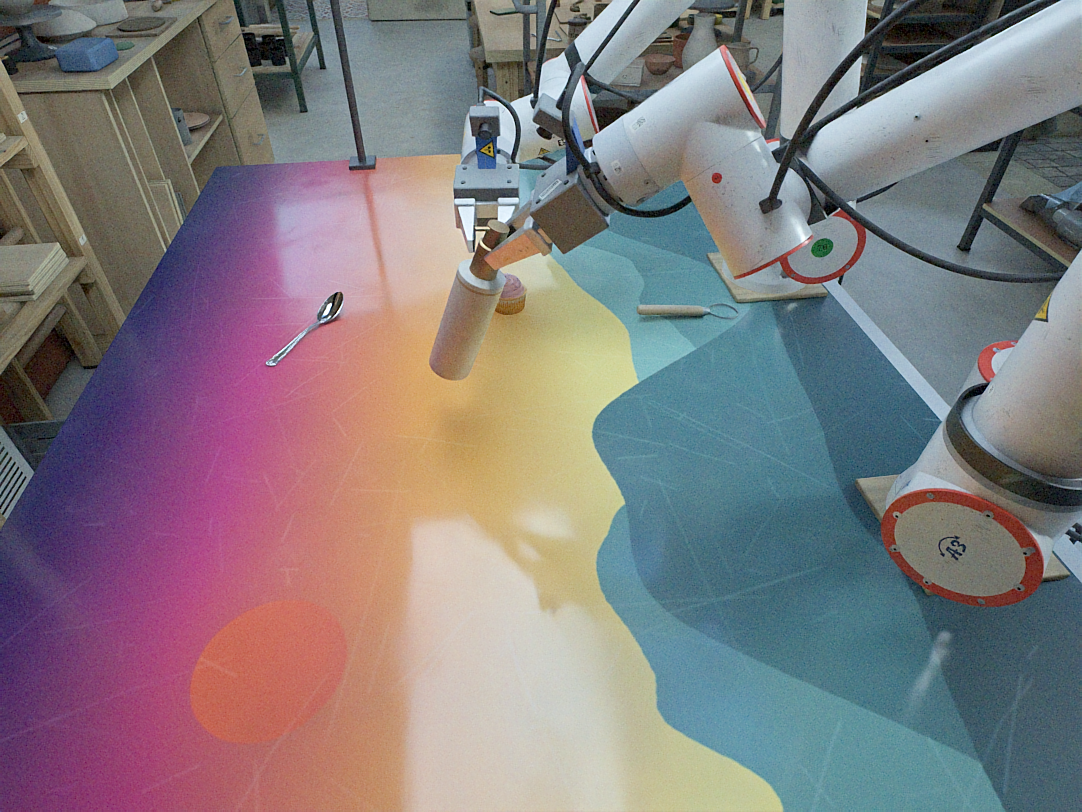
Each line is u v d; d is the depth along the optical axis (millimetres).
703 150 588
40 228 2039
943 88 540
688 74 586
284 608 692
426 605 694
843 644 660
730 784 565
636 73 2156
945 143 557
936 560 567
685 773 571
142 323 1086
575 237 670
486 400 939
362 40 5732
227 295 1150
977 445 504
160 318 1097
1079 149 3800
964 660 647
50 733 598
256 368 996
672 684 630
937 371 2275
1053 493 482
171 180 2402
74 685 631
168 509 792
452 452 862
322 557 740
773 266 1108
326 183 1504
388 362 1006
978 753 583
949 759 579
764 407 926
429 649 657
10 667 645
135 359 1014
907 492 557
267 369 994
